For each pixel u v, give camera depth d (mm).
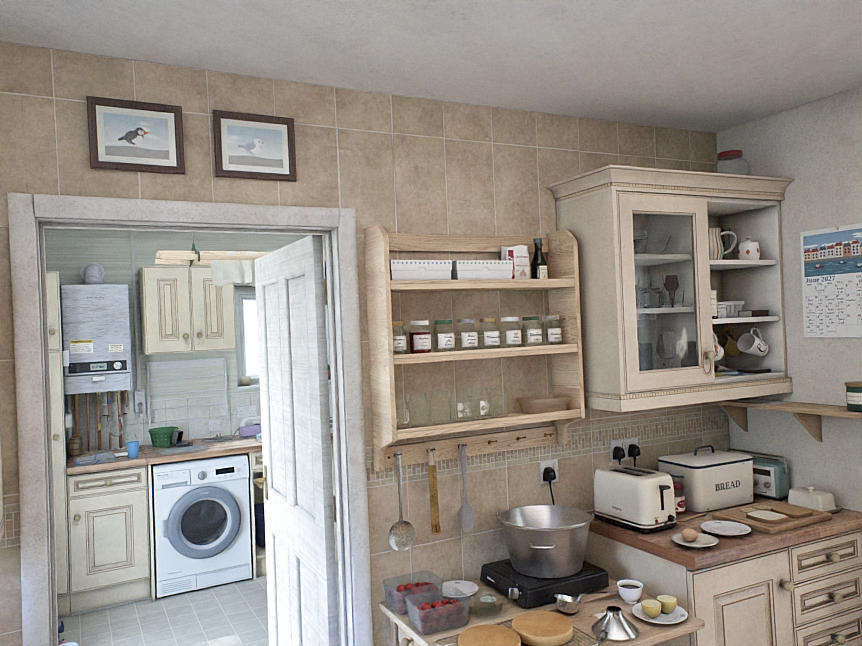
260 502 5358
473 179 2569
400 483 2353
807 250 2785
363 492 2324
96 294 4618
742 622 2319
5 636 1878
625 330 2464
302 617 2692
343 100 2343
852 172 2627
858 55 2288
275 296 2886
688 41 2089
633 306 2483
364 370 2354
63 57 1969
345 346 2313
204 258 3992
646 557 2387
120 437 4873
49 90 1951
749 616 2335
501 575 2383
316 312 2412
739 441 3101
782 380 2835
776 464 2836
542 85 2406
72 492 4282
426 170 2480
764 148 2943
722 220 3109
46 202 1925
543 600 2259
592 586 2351
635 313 2487
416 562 2427
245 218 2173
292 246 2629
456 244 2508
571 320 2589
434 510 2405
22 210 1901
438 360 2297
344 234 2320
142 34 1883
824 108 2714
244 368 5456
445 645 1986
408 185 2446
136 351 4972
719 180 2668
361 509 2320
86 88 1993
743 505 2777
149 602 4462
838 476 2716
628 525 2505
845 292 2657
